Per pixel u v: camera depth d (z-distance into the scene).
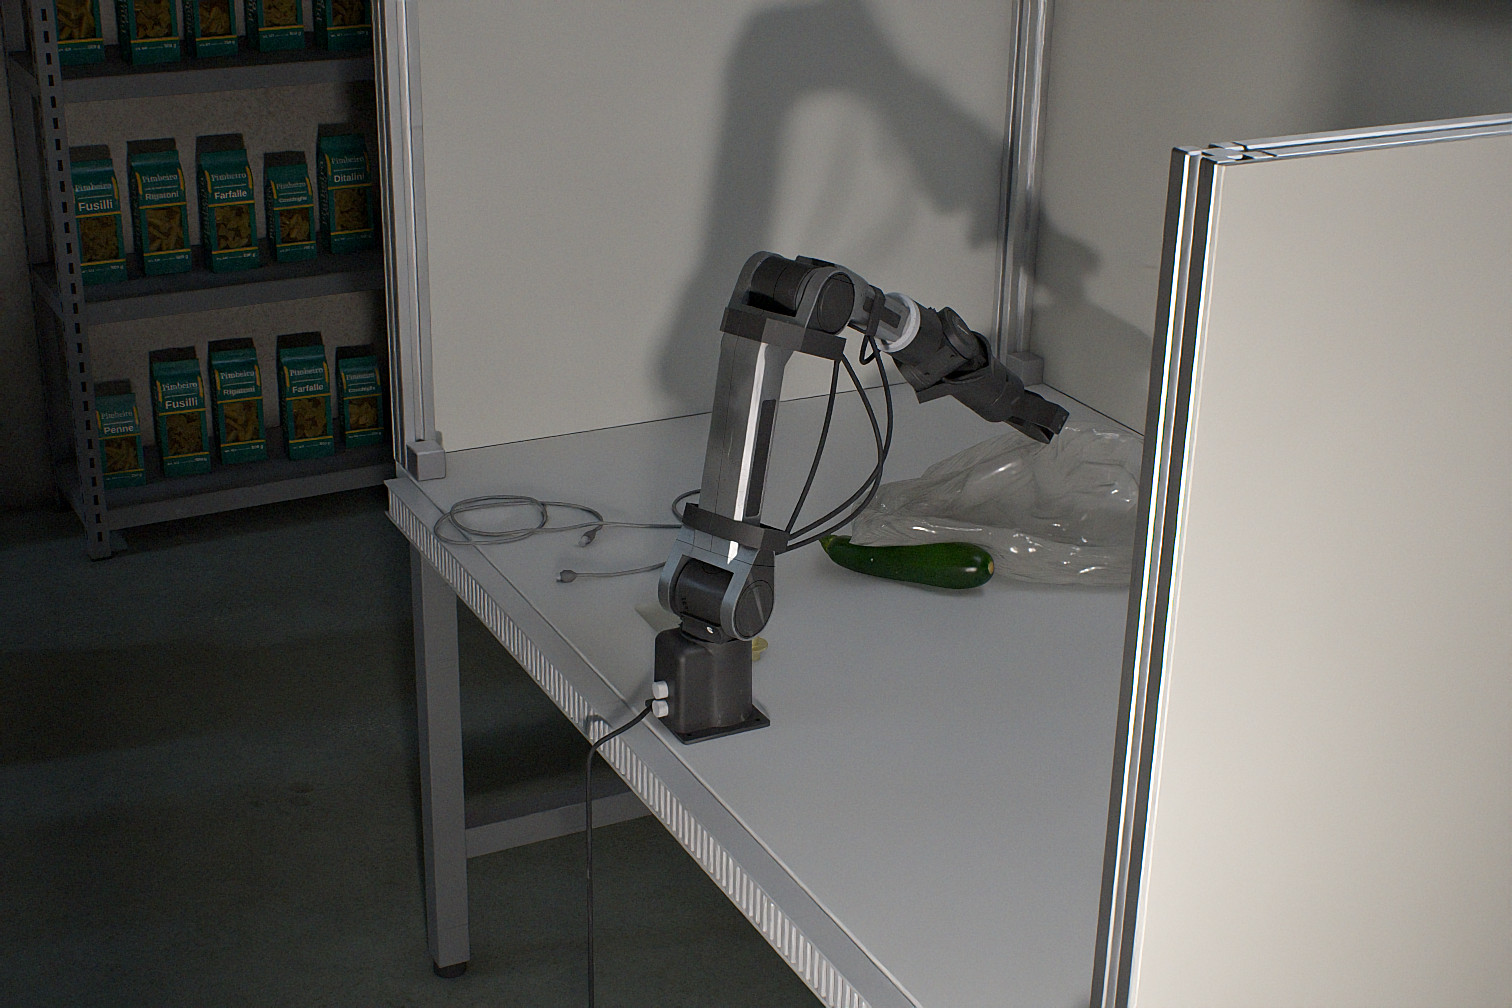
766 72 2.632
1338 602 1.267
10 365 4.182
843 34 2.664
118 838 3.138
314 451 4.321
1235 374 1.165
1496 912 1.449
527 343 2.611
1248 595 1.230
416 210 2.442
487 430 2.628
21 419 4.229
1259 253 1.142
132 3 3.838
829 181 2.729
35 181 4.077
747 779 1.877
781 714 1.992
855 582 2.276
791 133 2.679
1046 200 2.832
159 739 3.421
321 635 3.788
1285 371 1.181
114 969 2.832
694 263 2.680
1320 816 1.329
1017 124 2.795
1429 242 1.198
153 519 4.097
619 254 2.627
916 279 2.845
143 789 3.272
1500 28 2.088
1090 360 2.800
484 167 2.505
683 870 3.089
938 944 1.644
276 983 2.810
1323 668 1.282
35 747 3.388
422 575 2.596
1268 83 2.403
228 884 3.029
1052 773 1.898
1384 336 1.207
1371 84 2.259
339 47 4.055
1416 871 1.393
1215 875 1.303
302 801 3.249
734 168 2.659
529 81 2.493
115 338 4.266
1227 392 1.167
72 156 4.101
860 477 2.564
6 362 4.176
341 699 3.562
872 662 2.098
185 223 4.068
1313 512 1.231
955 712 2.003
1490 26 2.099
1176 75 2.547
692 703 1.938
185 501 4.117
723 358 1.889
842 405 2.805
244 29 4.180
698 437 2.681
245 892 3.011
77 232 3.835
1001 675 2.077
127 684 3.597
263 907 2.977
